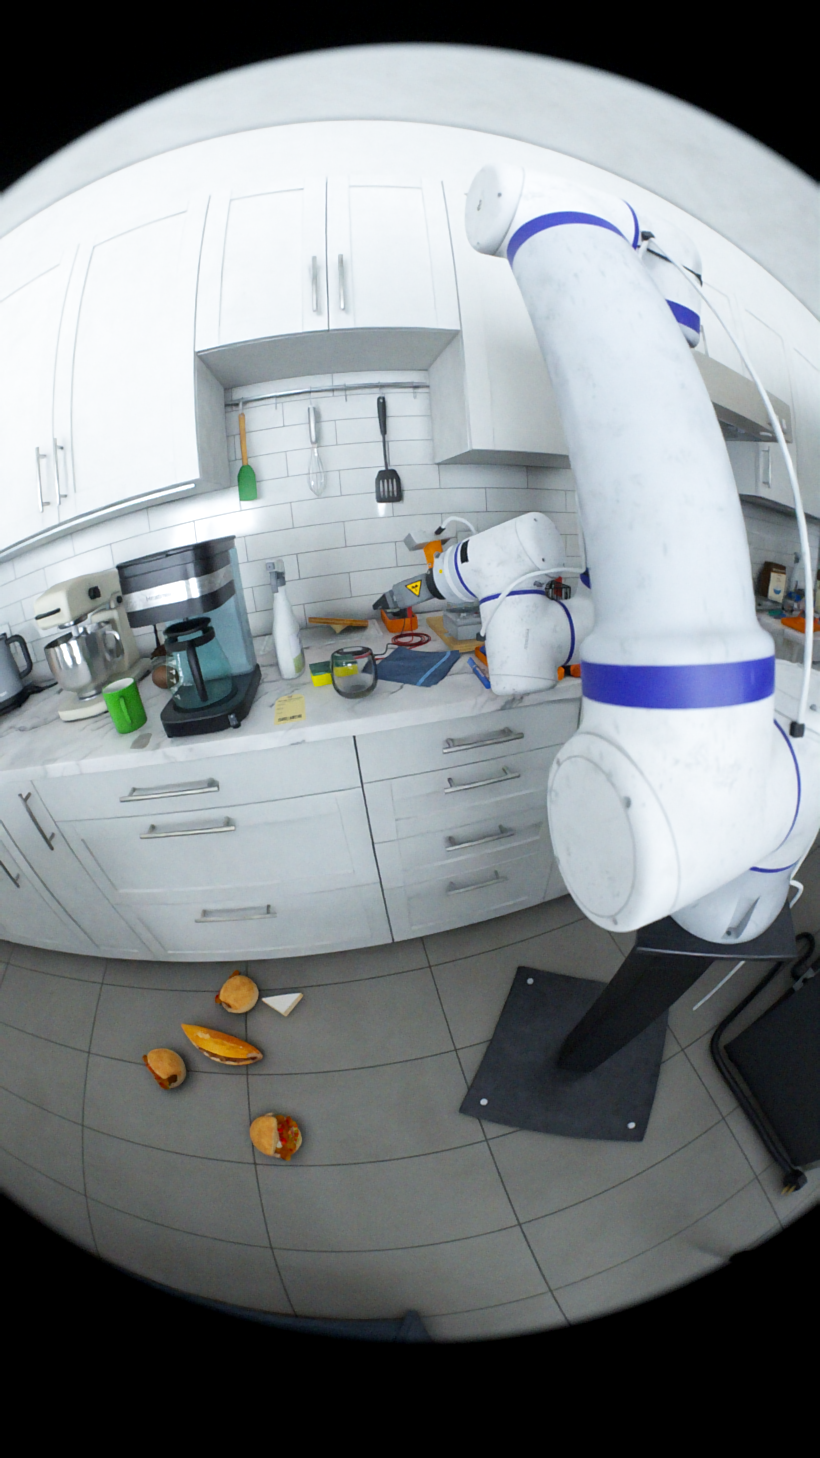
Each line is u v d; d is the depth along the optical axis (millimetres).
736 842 206
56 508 645
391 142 327
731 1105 429
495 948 1149
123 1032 756
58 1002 758
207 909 897
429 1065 799
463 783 883
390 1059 820
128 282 431
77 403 555
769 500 1099
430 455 1111
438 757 837
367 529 1172
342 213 474
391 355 851
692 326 245
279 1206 348
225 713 679
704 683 198
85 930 870
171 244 408
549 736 883
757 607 1279
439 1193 426
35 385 476
